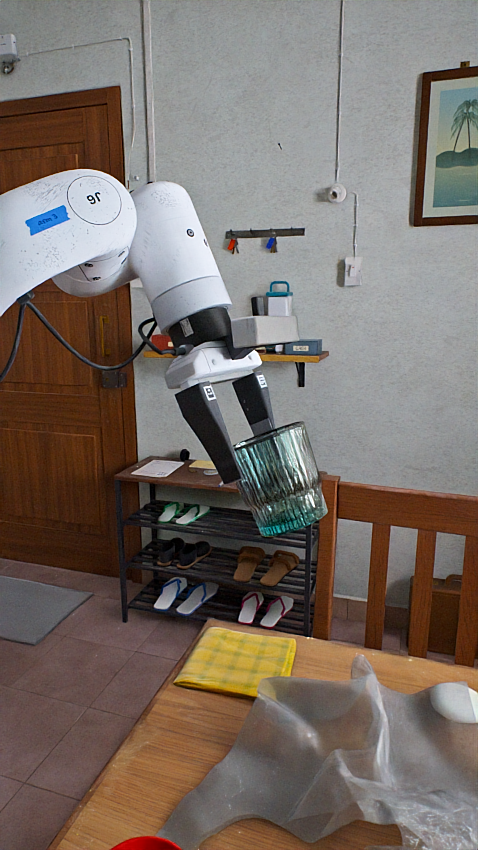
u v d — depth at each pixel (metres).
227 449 0.513
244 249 2.115
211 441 0.516
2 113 2.314
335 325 2.069
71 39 2.154
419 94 1.826
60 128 2.250
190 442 2.363
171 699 0.763
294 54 1.918
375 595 1.128
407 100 1.840
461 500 1.043
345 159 1.938
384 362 2.042
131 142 2.166
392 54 1.826
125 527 2.567
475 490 2.038
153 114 2.111
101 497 2.585
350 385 2.099
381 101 1.865
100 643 2.159
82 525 2.655
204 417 0.507
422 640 1.103
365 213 1.954
